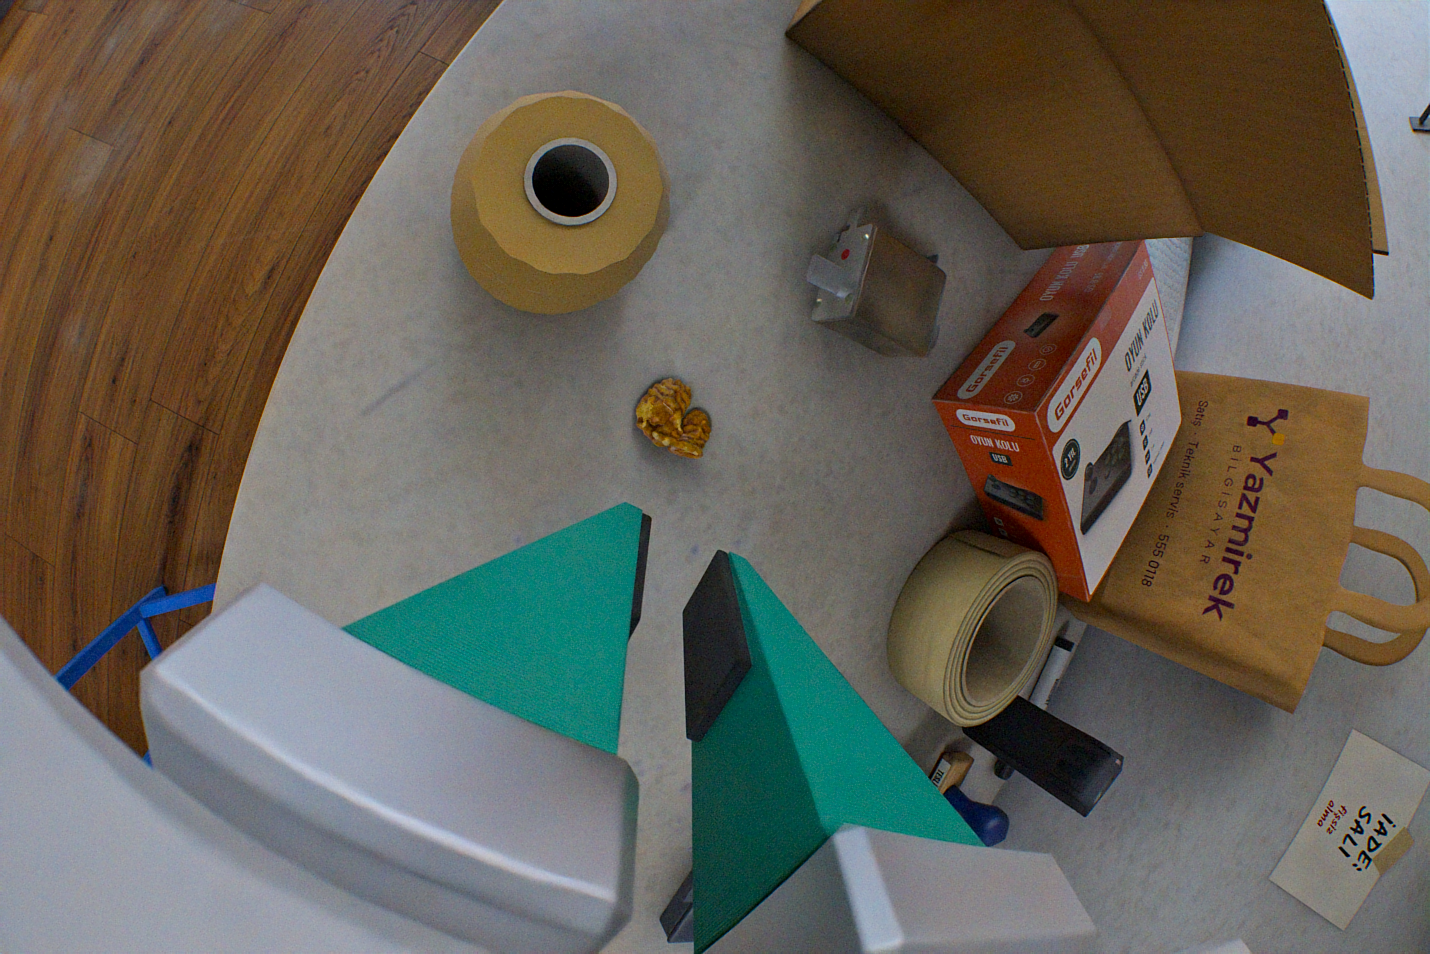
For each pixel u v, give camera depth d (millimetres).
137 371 672
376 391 171
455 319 177
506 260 132
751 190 211
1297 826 195
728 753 55
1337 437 194
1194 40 86
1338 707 204
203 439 769
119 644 722
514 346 188
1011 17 134
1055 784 273
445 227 168
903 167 239
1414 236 173
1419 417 182
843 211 231
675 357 215
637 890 270
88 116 450
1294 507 214
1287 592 204
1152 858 287
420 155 157
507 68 160
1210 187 144
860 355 251
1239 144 108
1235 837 236
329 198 782
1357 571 221
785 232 222
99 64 416
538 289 141
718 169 203
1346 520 179
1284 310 320
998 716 341
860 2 161
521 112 121
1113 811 338
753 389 232
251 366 790
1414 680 149
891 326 219
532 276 136
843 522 268
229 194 686
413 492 184
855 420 258
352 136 766
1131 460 270
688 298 211
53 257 503
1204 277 410
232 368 772
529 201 128
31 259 469
